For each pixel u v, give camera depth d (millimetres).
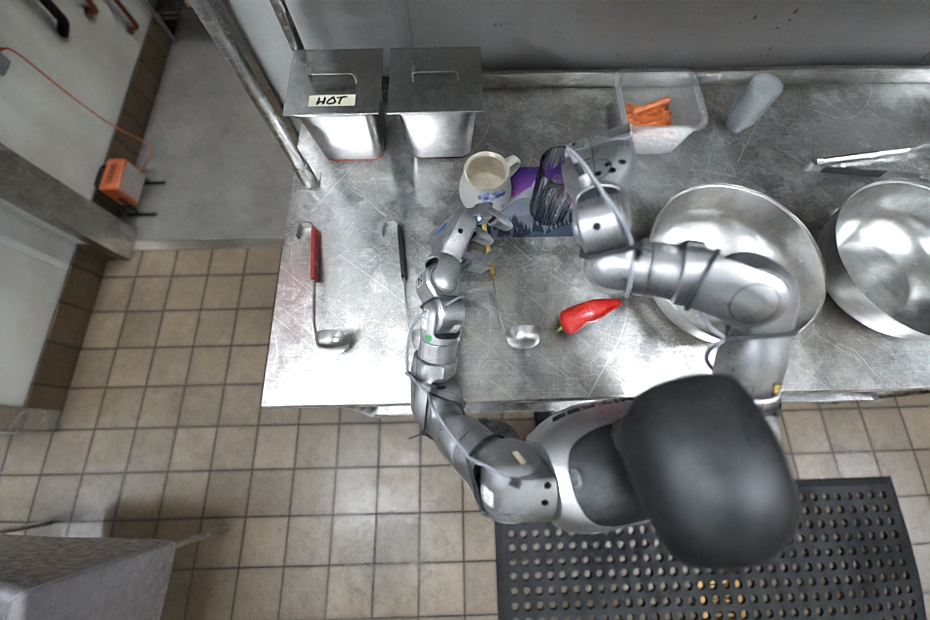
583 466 444
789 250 725
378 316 755
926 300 749
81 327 1641
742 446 274
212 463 1497
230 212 1849
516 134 894
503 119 908
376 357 730
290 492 1466
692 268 390
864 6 807
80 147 1669
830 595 1357
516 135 893
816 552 1404
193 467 1492
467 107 724
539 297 768
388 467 1495
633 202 838
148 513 1442
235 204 1863
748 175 860
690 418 289
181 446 1516
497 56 895
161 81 2107
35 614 765
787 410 1563
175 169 1927
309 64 758
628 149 454
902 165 870
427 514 1443
